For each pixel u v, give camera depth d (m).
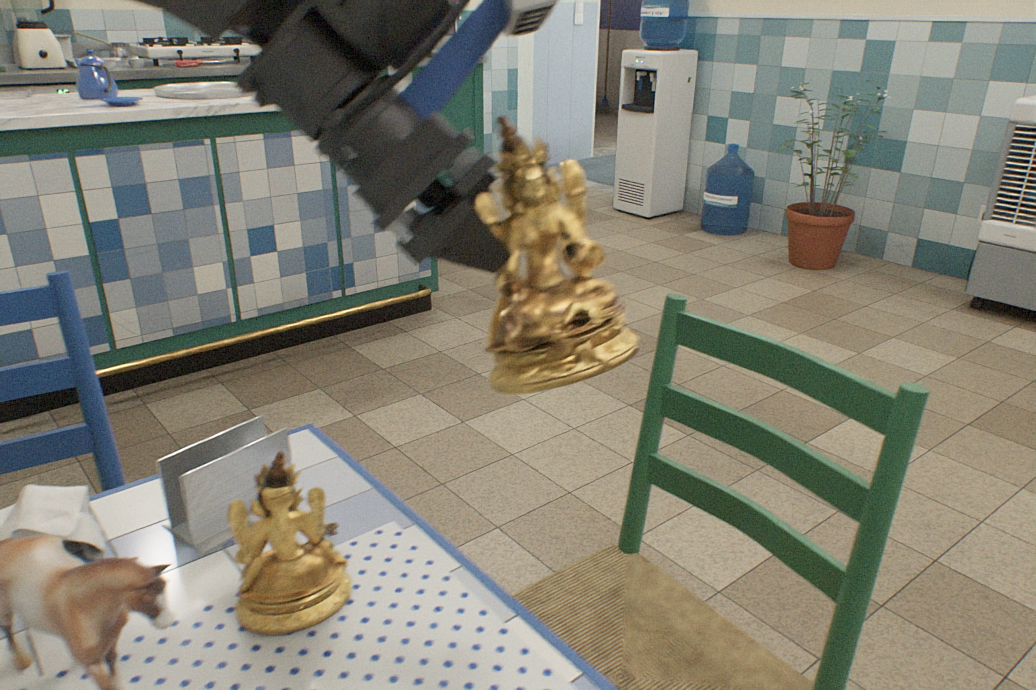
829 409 2.623
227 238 2.738
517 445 2.397
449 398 2.675
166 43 4.115
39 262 2.399
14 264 2.360
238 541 0.661
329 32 0.426
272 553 0.716
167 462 0.787
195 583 0.742
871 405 0.896
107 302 2.554
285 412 2.579
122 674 0.644
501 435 2.451
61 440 1.233
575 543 1.969
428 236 0.431
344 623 0.694
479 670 0.647
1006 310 3.465
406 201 0.413
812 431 2.489
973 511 2.111
